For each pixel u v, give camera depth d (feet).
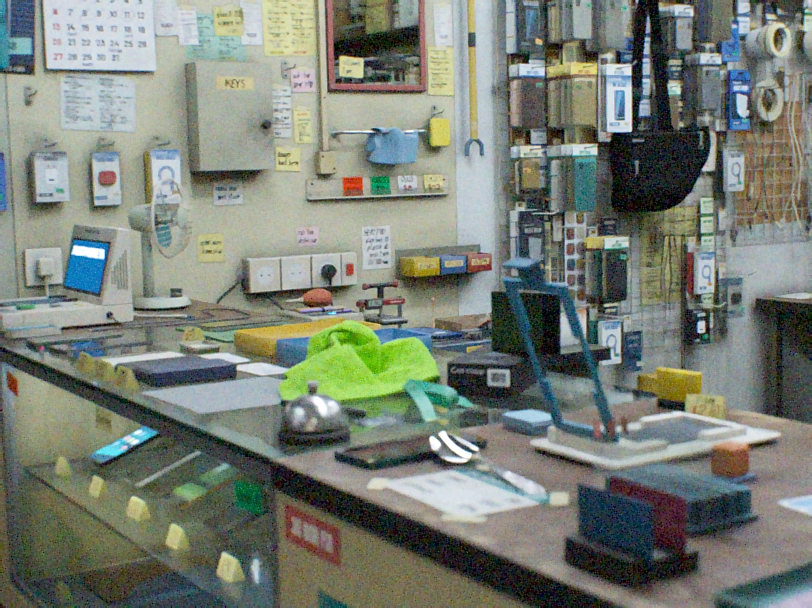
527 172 11.717
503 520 3.646
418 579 3.726
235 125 10.153
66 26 9.537
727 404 13.748
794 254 14.129
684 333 12.758
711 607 2.909
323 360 5.682
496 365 5.508
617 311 12.790
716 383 13.632
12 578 7.735
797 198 13.481
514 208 11.914
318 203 10.864
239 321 8.076
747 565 3.199
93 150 9.776
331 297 10.622
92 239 8.680
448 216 11.595
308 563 4.325
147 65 9.899
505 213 11.939
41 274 9.527
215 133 10.066
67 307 8.278
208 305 9.405
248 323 7.944
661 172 12.202
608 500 3.192
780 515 3.633
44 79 9.531
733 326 13.701
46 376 6.787
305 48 10.674
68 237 9.725
